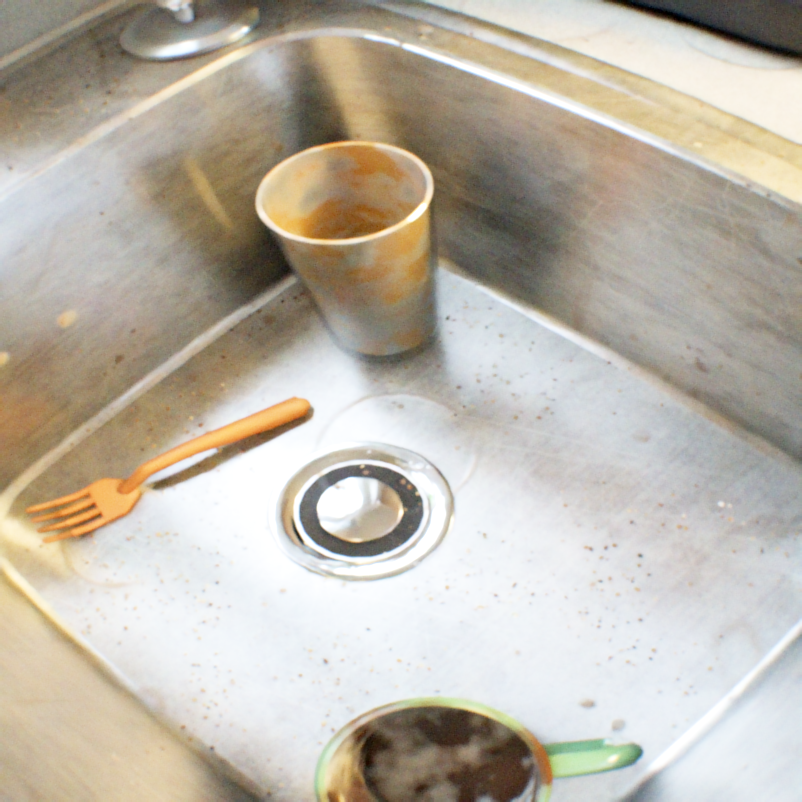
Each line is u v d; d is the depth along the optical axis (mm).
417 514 410
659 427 419
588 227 362
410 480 420
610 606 377
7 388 390
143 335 437
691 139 283
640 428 420
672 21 326
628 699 353
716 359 379
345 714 364
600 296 404
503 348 452
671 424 419
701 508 395
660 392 429
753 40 305
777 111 291
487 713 272
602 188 331
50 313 377
